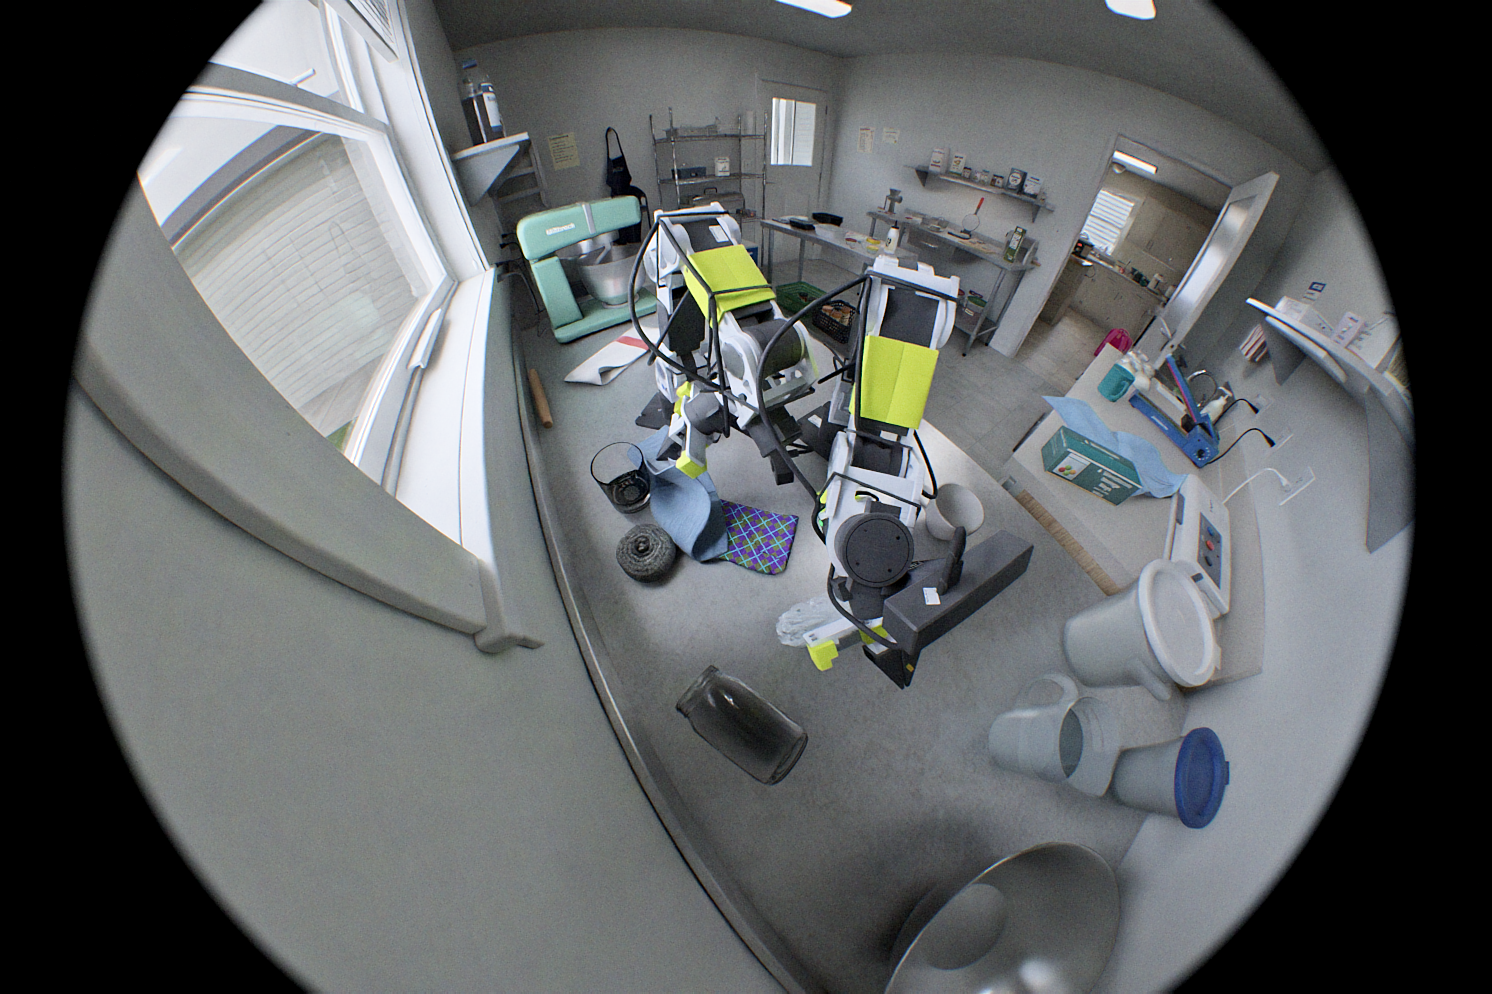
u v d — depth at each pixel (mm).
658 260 325
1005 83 1125
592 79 1408
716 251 294
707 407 390
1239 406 512
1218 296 776
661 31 1287
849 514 272
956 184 1990
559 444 611
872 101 2016
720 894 182
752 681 366
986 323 2349
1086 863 122
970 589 166
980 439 1798
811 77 1981
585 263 855
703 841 239
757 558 461
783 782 292
